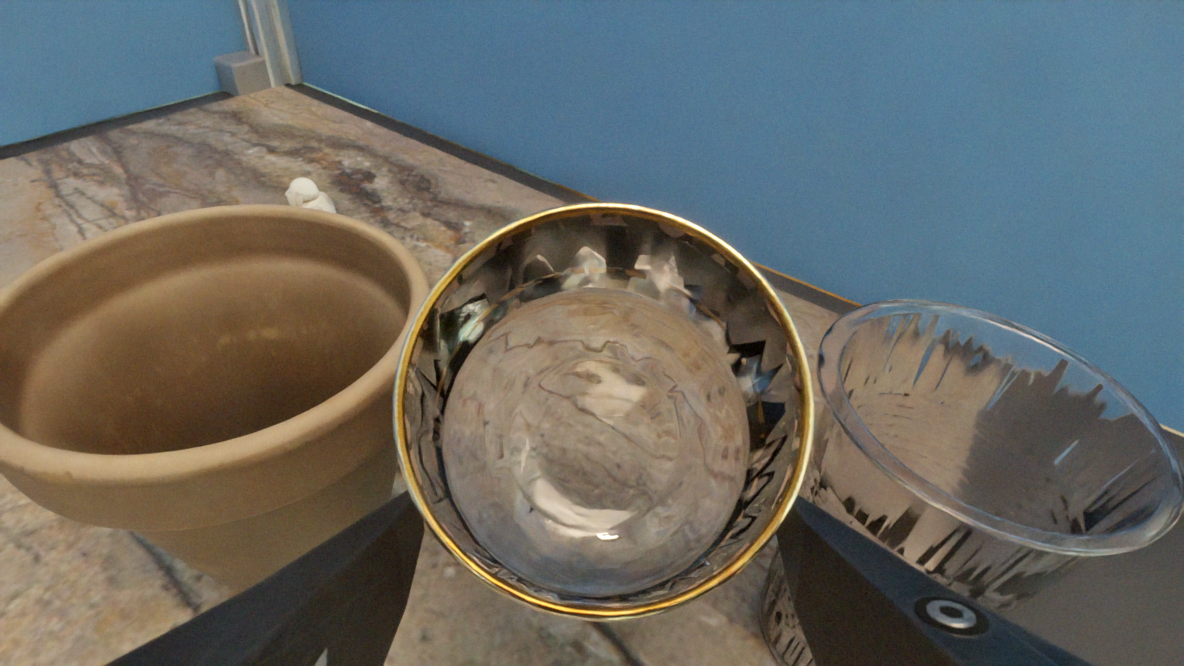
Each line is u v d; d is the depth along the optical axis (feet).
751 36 1.094
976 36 0.922
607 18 1.223
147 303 0.669
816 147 1.130
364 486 0.622
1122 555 0.852
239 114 1.625
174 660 0.236
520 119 1.469
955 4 0.916
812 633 0.349
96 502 0.446
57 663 0.634
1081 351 1.062
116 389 0.642
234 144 1.499
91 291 0.625
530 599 0.305
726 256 0.345
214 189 1.339
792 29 1.053
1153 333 0.991
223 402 0.757
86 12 1.435
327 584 0.289
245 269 0.714
